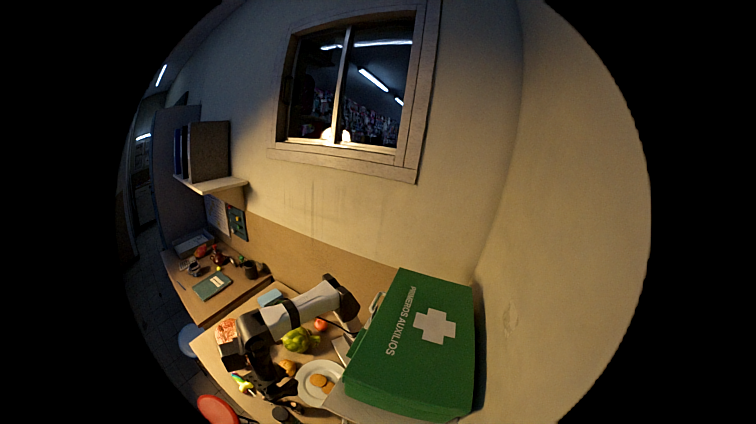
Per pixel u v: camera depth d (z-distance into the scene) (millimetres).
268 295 859
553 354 109
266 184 831
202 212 1247
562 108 182
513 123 423
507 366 180
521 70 360
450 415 179
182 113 809
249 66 679
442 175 541
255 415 327
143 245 1504
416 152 539
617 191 80
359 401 238
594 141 114
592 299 90
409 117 513
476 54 393
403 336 288
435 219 587
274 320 327
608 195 94
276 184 803
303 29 521
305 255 863
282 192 801
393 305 353
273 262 998
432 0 352
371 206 656
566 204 173
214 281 834
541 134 266
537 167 277
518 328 203
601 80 65
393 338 283
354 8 437
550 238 198
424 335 293
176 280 719
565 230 166
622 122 54
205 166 769
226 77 766
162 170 797
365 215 675
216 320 682
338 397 239
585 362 59
